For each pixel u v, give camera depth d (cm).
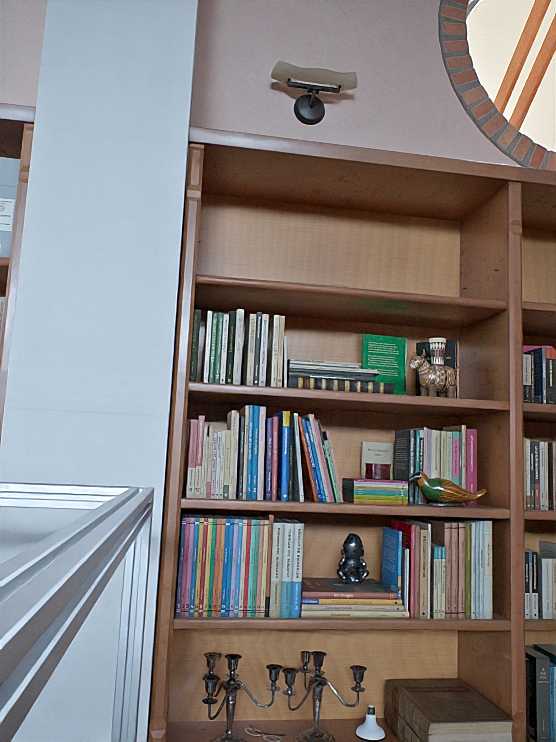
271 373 193.3
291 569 186.5
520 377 202.5
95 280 180.0
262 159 205.5
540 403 208.3
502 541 201.8
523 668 190.2
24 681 23.5
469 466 210.8
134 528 73.1
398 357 230.2
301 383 194.0
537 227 252.2
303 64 248.8
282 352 194.5
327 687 218.5
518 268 207.4
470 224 240.1
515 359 203.0
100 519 61.2
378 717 219.9
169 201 186.4
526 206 232.6
